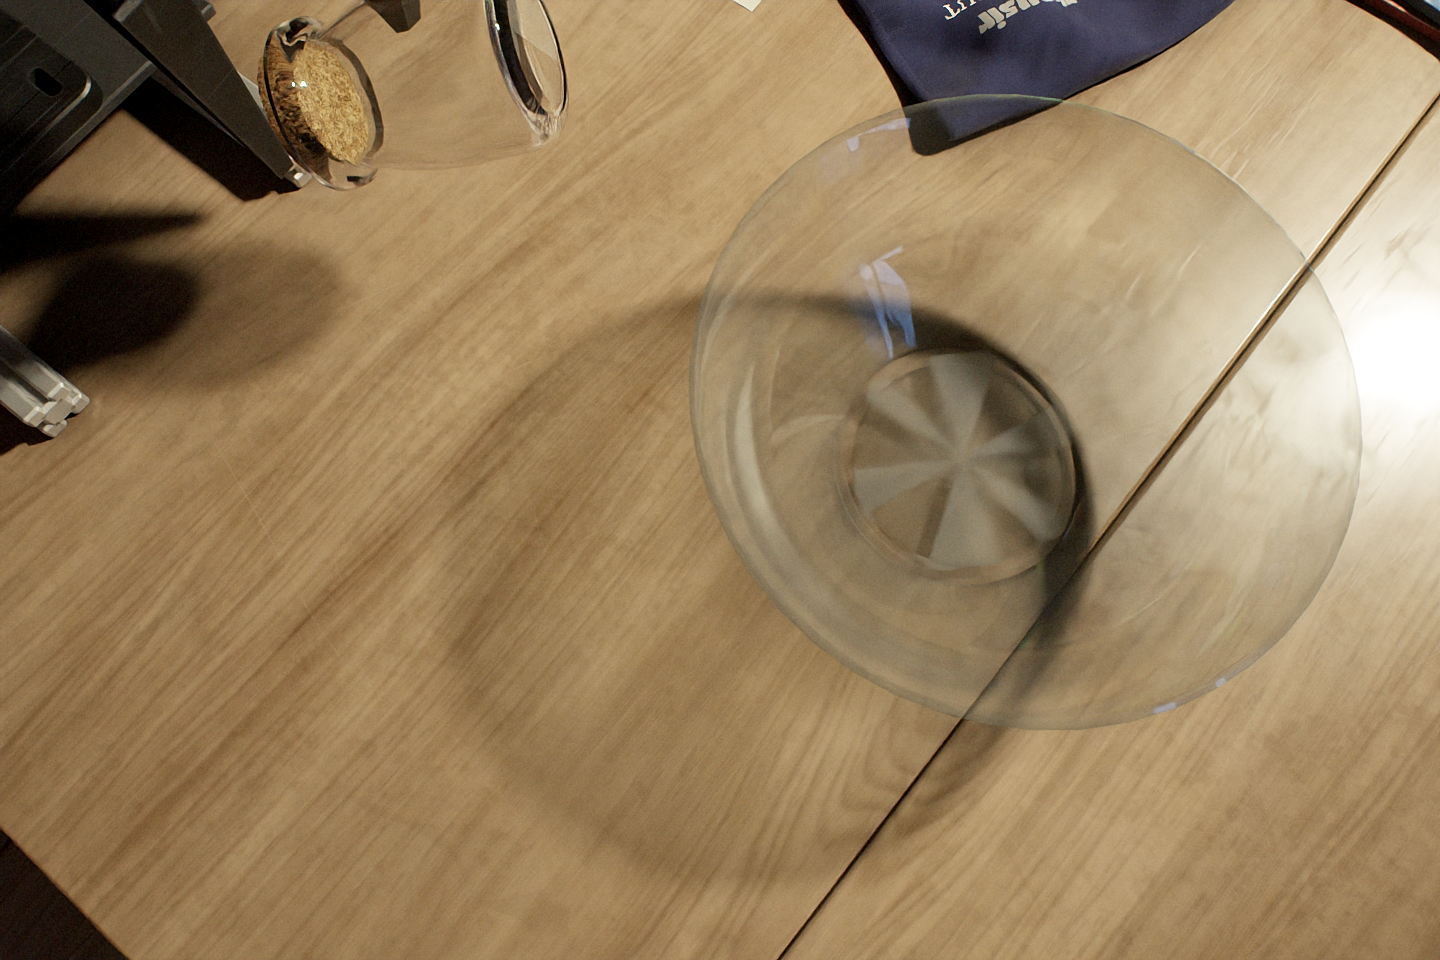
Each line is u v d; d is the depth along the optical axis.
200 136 0.441
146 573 0.393
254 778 0.374
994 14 0.443
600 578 0.395
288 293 0.423
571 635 0.389
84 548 0.395
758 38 0.457
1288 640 0.392
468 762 0.377
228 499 0.401
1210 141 0.447
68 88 0.405
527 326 0.421
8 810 0.371
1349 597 0.396
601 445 0.408
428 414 0.411
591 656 0.387
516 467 0.406
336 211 0.433
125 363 0.415
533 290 0.425
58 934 1.052
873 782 0.377
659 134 0.444
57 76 0.406
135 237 0.429
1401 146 0.450
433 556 0.396
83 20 0.425
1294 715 0.385
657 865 0.368
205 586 0.392
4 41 0.410
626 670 0.386
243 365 0.415
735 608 0.392
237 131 0.306
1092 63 0.440
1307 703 0.386
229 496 0.401
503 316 0.422
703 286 0.426
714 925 0.364
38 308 0.420
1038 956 0.362
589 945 0.361
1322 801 0.377
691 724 0.381
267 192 0.435
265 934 0.361
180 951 0.359
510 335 0.420
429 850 0.369
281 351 0.417
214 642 0.387
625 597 0.393
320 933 0.361
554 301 0.424
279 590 0.392
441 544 0.397
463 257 0.428
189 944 0.360
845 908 0.366
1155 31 0.450
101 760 0.375
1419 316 0.427
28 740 0.377
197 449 0.406
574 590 0.393
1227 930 0.365
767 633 0.390
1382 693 0.387
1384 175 0.444
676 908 0.365
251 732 0.379
